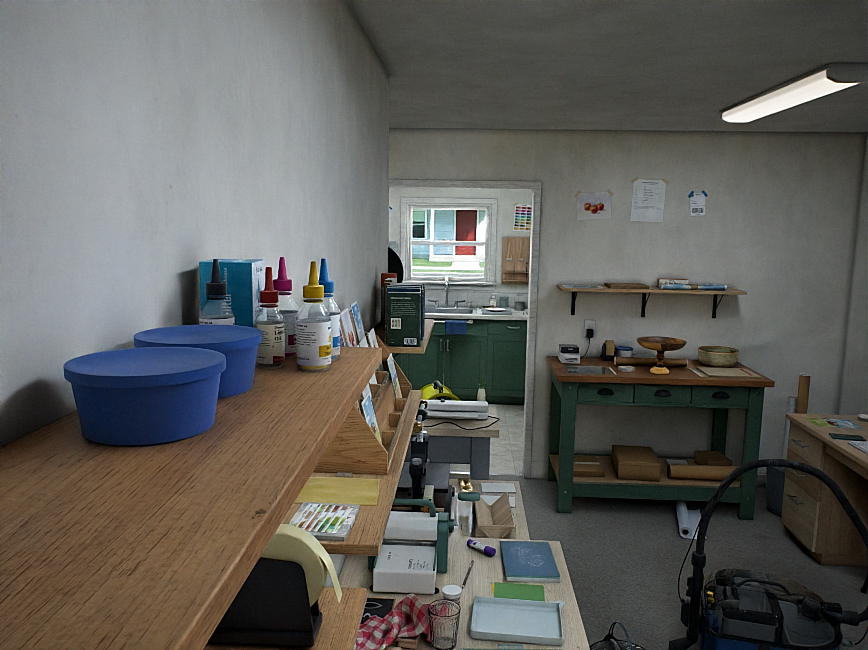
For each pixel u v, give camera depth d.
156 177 0.825
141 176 0.787
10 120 0.561
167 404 0.561
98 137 0.694
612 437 5.110
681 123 4.423
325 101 1.764
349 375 0.825
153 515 0.433
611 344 4.859
